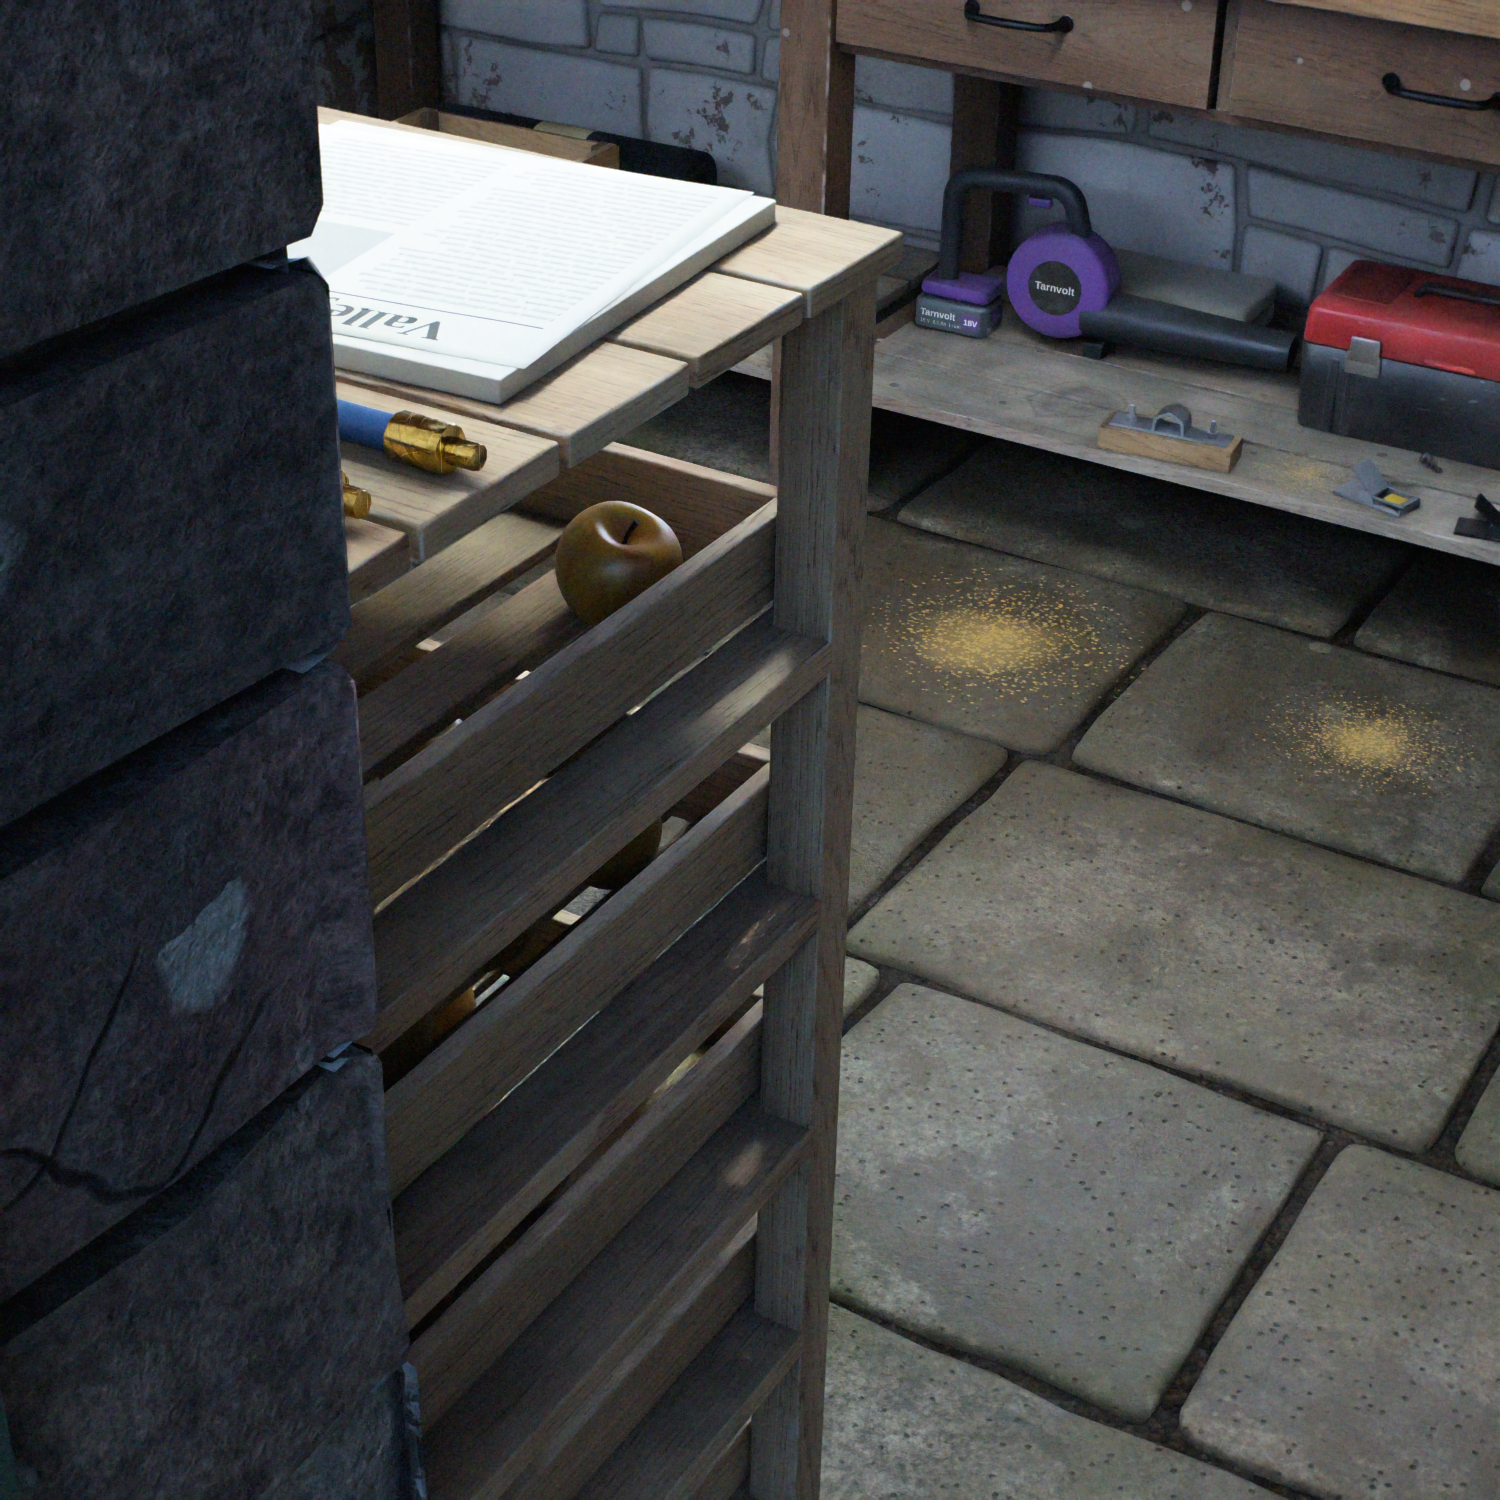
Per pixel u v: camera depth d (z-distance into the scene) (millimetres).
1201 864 2927
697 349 1135
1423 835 2987
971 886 2878
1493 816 3028
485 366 1084
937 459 3854
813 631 1363
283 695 841
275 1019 890
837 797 1426
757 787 1430
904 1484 2122
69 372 714
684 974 1383
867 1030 2649
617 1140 1502
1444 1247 2381
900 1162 2470
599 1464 1499
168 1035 827
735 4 4103
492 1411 1330
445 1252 1193
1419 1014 2687
